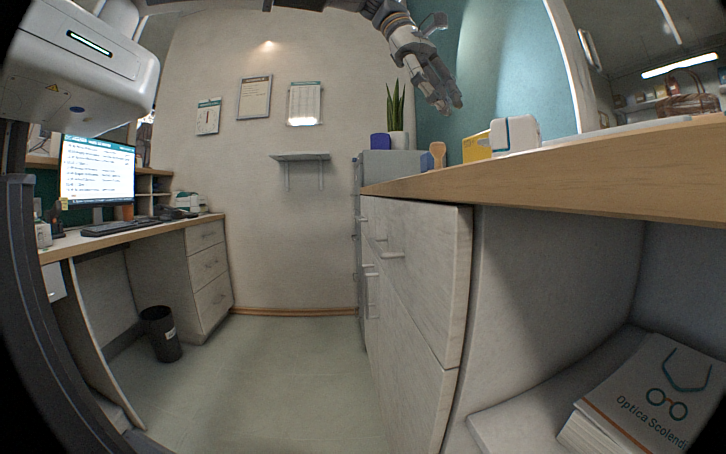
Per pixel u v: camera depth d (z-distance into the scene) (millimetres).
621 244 227
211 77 1385
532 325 199
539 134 187
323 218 1565
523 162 106
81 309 276
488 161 138
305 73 1503
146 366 658
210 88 1390
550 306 202
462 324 196
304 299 1563
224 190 1449
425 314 258
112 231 500
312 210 1552
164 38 1479
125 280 874
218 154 1431
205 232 1194
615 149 54
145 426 320
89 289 556
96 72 111
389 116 1354
